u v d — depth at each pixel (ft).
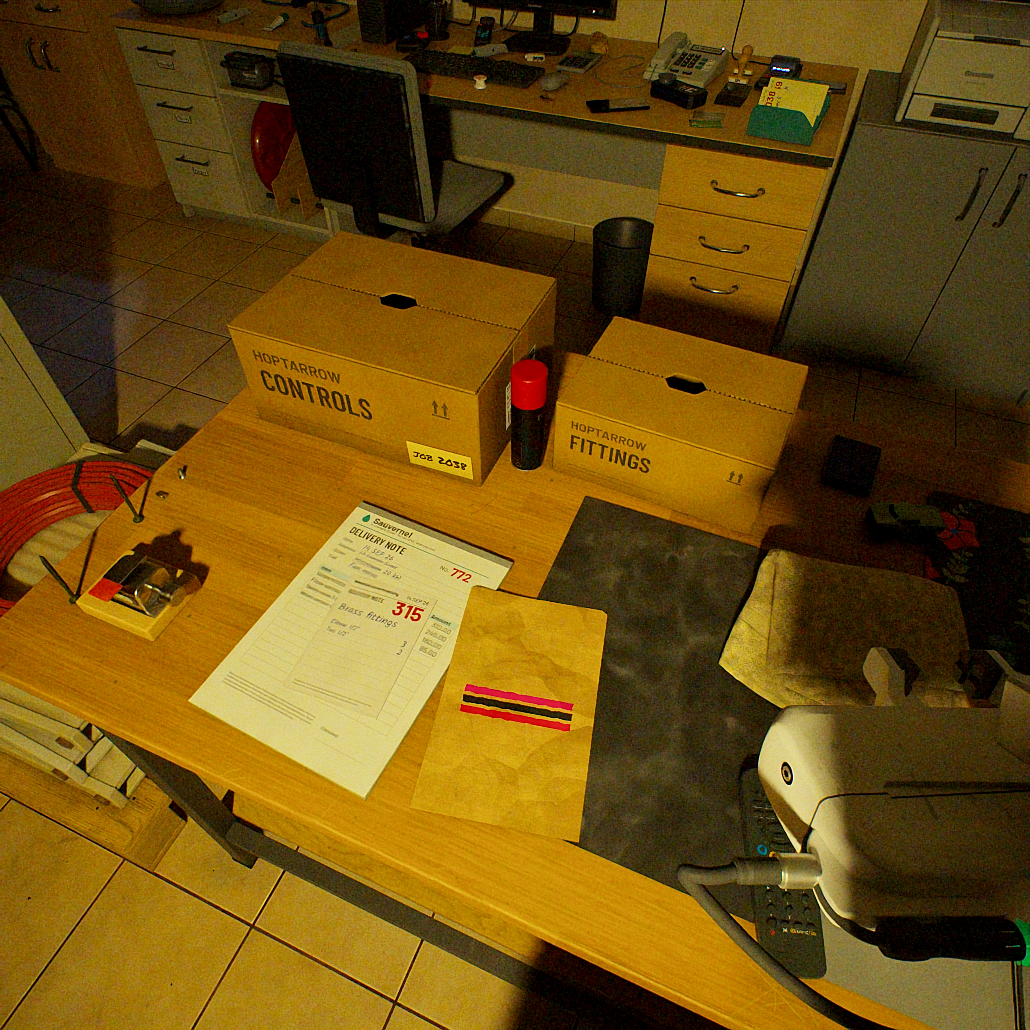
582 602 2.526
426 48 7.502
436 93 6.605
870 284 7.027
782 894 1.843
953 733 0.902
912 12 6.688
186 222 10.064
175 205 10.413
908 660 1.066
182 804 3.585
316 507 2.838
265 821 3.979
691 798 2.068
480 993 3.989
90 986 4.009
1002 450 6.951
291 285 3.002
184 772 3.432
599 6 6.991
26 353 5.320
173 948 4.133
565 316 8.503
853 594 2.316
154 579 2.396
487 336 2.757
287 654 2.366
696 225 6.610
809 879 0.771
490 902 1.893
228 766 2.137
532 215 9.695
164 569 2.430
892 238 6.653
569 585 2.575
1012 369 7.067
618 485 2.869
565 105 6.405
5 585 4.526
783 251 6.465
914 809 0.810
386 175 6.512
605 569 2.624
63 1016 3.916
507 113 6.424
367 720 2.211
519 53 7.394
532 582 2.593
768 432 2.583
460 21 8.169
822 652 2.265
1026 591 2.559
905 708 0.939
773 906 1.818
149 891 4.334
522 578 2.605
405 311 2.872
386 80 5.787
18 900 4.299
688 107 6.316
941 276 6.719
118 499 4.812
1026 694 0.729
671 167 6.331
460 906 3.696
